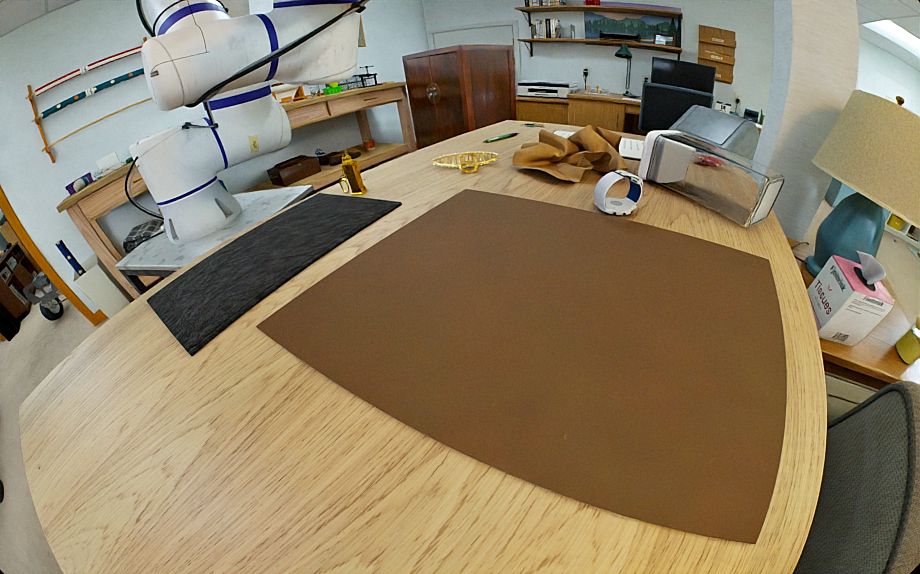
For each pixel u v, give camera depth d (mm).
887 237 1467
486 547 123
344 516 140
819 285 354
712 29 1345
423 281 304
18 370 957
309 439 183
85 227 868
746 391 172
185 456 163
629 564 100
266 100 549
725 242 326
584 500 138
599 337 233
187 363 238
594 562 106
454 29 2433
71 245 1095
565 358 221
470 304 274
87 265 1186
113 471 136
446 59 1536
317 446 179
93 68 688
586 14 1796
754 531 89
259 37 201
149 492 131
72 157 910
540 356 225
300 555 115
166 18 150
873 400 124
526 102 2319
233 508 136
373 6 1954
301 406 205
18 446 504
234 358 243
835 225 366
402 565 115
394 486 157
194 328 271
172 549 97
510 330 247
